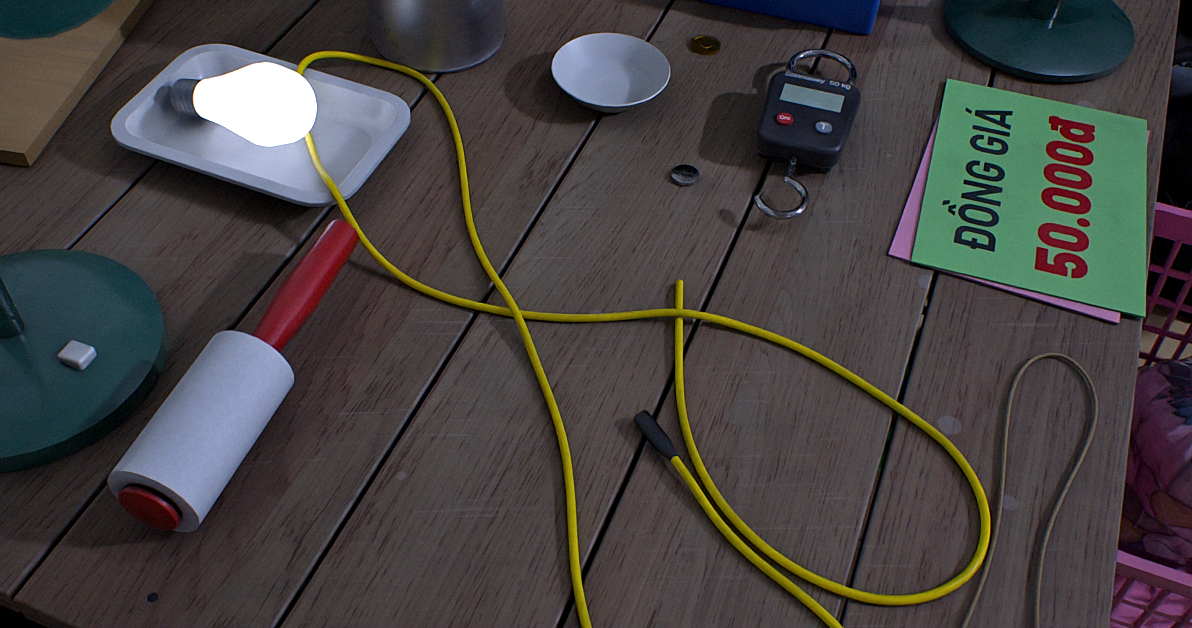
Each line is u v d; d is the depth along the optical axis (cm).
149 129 81.4
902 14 95.4
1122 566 83.0
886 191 81.1
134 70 87.0
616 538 61.9
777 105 82.8
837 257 76.6
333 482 63.7
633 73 88.4
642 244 76.8
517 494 63.5
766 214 77.2
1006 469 66.0
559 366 69.6
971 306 74.2
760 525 62.8
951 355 71.4
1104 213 79.8
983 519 63.2
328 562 60.4
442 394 67.9
